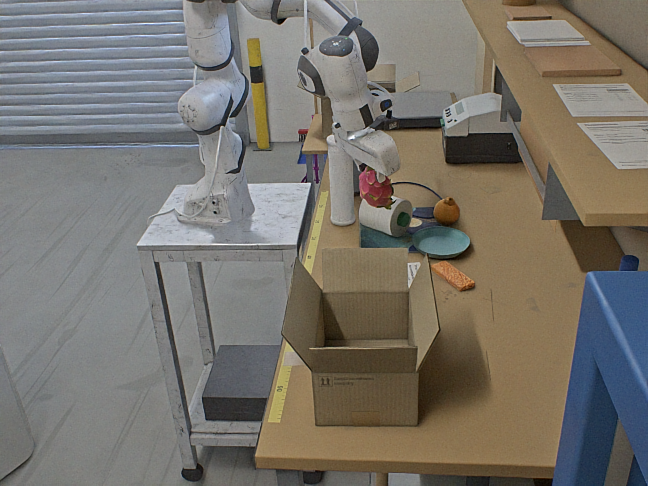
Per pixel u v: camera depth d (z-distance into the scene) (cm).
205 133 173.6
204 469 226.6
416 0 452.7
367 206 175.6
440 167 217.9
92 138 514.9
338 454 111.1
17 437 227.1
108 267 351.6
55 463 232.2
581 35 169.9
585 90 132.9
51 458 234.3
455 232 173.5
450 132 214.1
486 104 216.4
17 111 510.2
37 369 278.7
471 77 474.4
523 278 156.3
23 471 229.6
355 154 147.2
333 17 143.3
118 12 469.0
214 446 235.7
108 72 489.8
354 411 114.8
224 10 165.4
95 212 412.8
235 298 319.5
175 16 465.5
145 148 510.8
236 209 187.0
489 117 210.6
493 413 117.8
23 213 416.5
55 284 338.8
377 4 456.1
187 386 264.7
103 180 458.1
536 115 120.9
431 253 163.2
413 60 472.2
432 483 132.3
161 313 188.6
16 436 226.7
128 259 358.2
